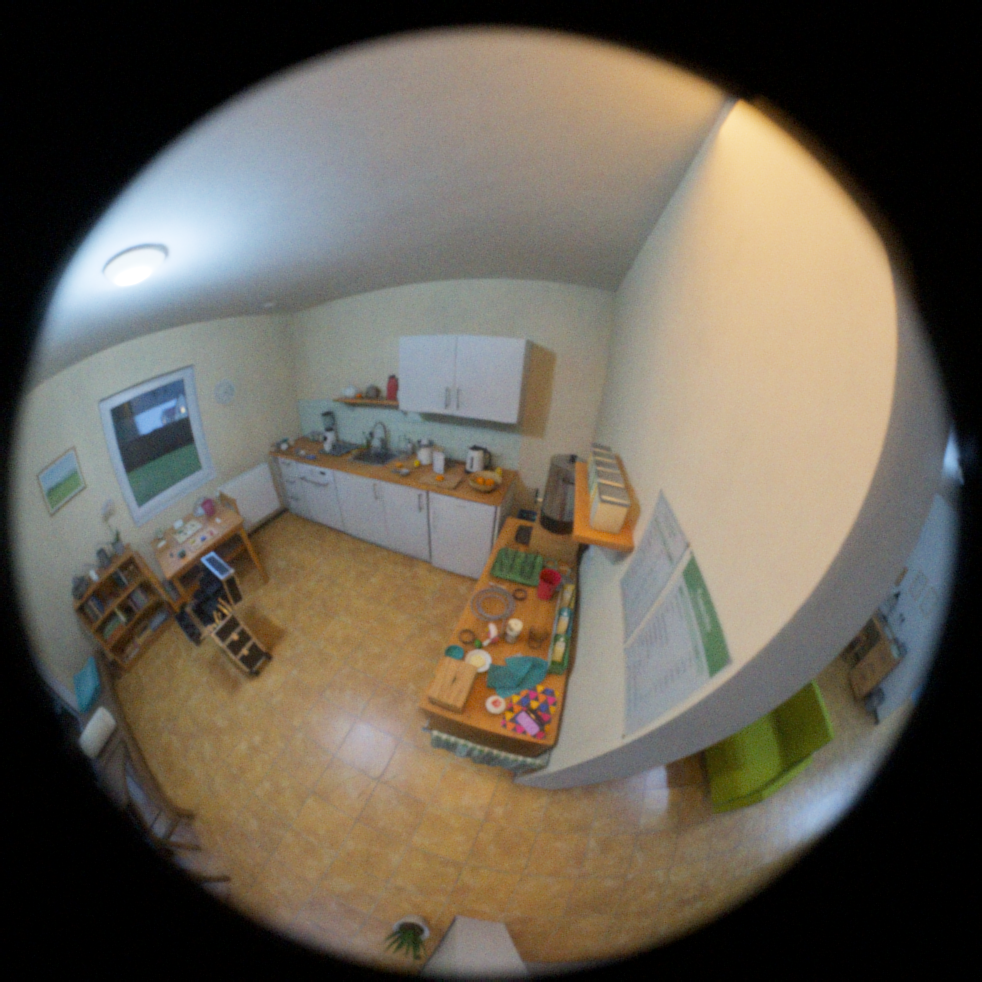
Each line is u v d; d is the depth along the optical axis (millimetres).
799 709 540
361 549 2692
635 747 335
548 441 2247
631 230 610
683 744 301
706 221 221
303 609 1930
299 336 2415
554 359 1908
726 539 281
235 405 2026
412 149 279
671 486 511
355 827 636
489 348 1721
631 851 477
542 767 706
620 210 497
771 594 168
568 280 1490
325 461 2397
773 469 197
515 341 1647
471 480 2125
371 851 520
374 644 1791
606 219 588
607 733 416
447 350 1808
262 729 979
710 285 296
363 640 1803
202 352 1415
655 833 539
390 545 2590
